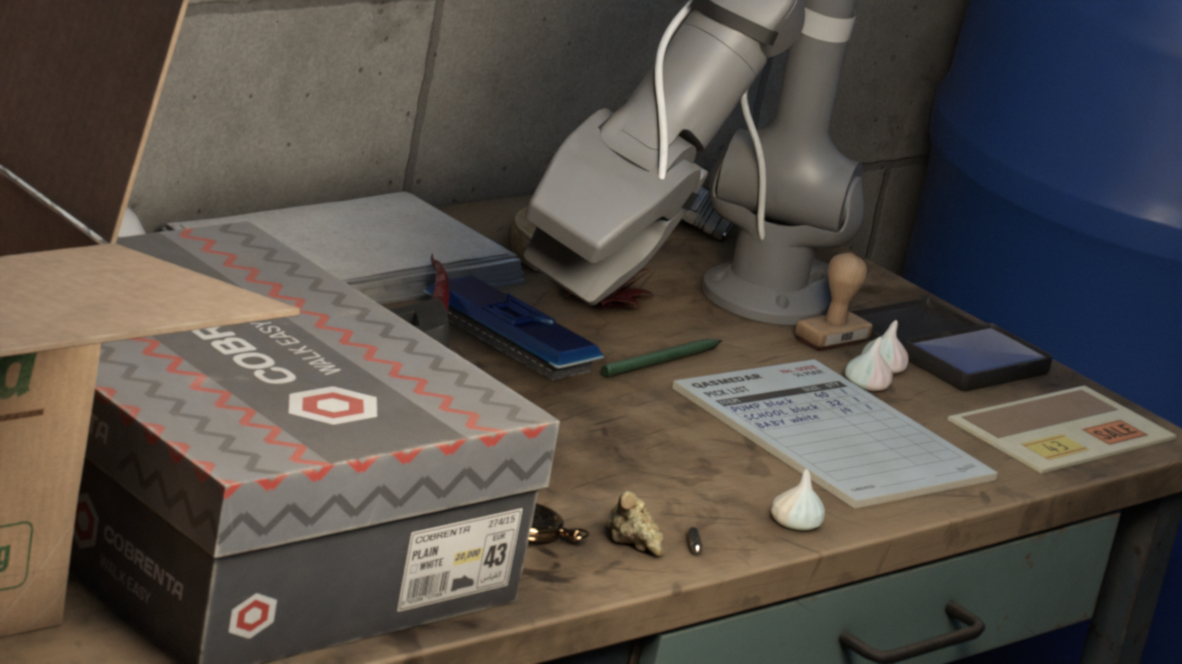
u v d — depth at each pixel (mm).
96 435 1868
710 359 2459
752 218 2562
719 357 2467
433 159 2654
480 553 1958
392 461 1868
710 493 2220
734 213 2567
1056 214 2751
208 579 1802
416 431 1903
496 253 2525
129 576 1861
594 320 2489
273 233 2467
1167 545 2502
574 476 2202
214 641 1819
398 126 2613
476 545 1953
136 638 1851
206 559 1802
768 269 2567
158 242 2107
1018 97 2786
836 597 2192
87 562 1893
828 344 2522
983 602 2325
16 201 1845
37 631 1832
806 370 2460
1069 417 2479
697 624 2099
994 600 2334
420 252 2494
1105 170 2729
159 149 2445
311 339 2004
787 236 2557
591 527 2128
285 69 2507
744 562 2123
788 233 2556
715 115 2219
